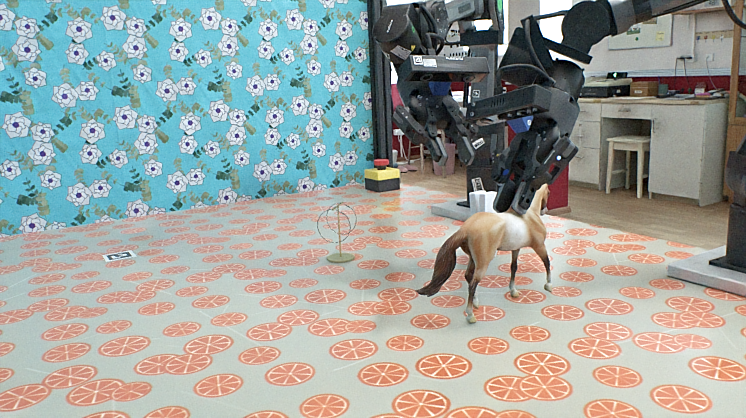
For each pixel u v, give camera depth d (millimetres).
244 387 610
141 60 1382
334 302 833
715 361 621
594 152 5121
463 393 582
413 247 1082
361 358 664
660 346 660
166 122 1432
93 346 720
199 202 1504
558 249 1033
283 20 1548
